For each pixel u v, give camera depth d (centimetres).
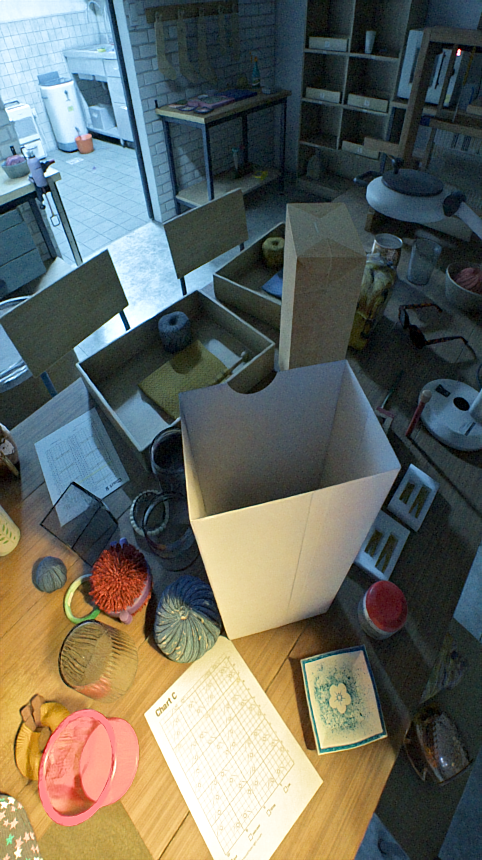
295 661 47.0
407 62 213.6
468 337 84.9
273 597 37.9
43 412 74.9
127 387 77.1
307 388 31.9
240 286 87.9
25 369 96.9
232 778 39.8
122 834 37.1
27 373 97.9
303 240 47.4
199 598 46.2
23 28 379.6
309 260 45.4
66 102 414.1
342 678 44.8
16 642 48.9
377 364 79.9
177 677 46.3
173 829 37.4
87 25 425.4
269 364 76.9
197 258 121.7
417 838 55.3
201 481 38.2
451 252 110.0
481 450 65.5
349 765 40.2
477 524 57.0
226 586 32.1
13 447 64.5
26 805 38.6
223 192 290.1
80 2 408.8
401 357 81.1
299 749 41.2
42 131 442.8
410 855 54.2
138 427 70.5
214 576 29.7
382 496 26.4
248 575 31.3
